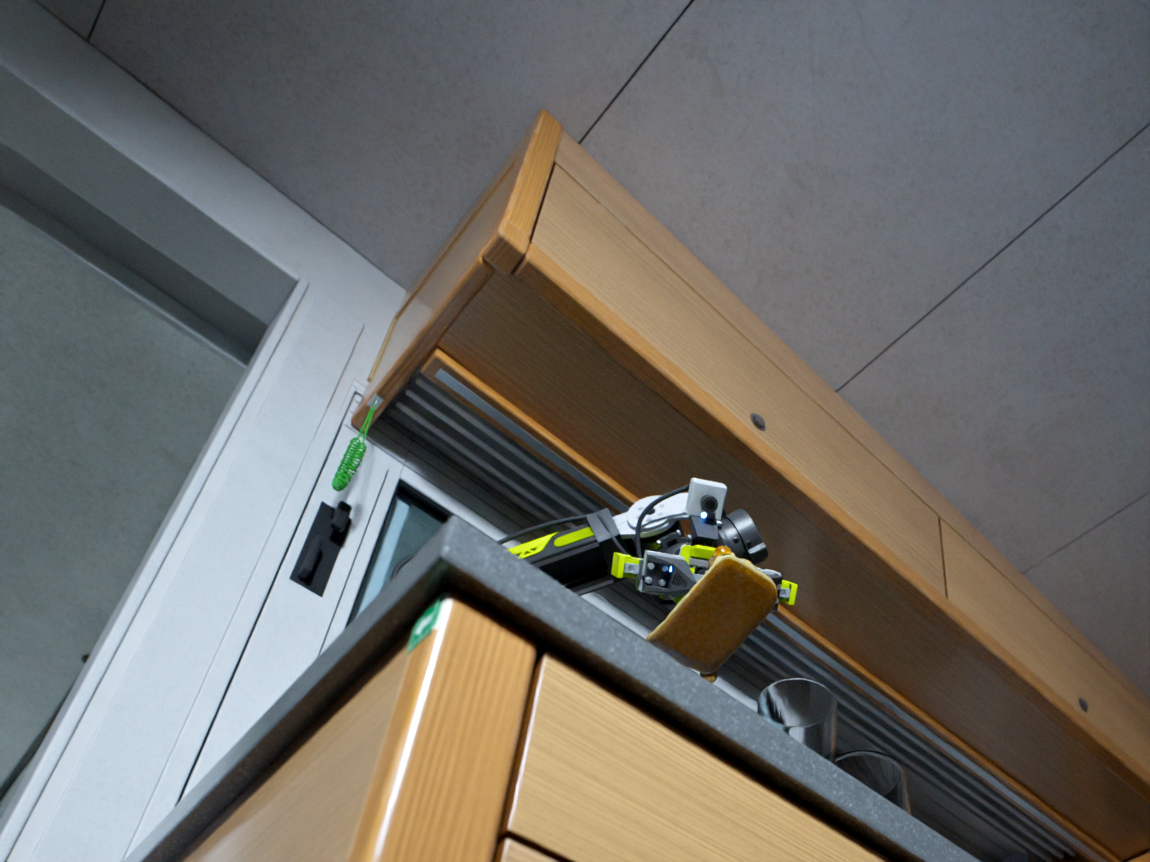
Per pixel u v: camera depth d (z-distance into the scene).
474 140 1.463
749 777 0.704
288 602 1.254
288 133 1.463
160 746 1.068
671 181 1.497
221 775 0.733
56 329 1.778
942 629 1.718
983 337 1.659
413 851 0.498
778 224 1.538
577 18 1.349
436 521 1.561
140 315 1.757
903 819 0.796
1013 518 1.918
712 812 0.662
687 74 1.394
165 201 1.389
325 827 0.559
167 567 1.160
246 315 1.558
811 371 1.702
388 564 1.422
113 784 1.021
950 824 2.264
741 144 1.457
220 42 1.380
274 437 1.328
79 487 2.029
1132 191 1.487
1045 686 1.852
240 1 1.345
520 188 1.301
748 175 1.488
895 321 1.644
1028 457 1.821
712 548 1.112
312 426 1.379
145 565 1.143
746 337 1.586
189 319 1.545
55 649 2.374
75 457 1.976
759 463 1.475
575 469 1.469
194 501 1.212
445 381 1.367
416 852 0.499
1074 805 2.092
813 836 0.728
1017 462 1.829
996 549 1.966
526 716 0.593
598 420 1.429
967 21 1.339
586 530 1.221
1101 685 2.071
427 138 1.463
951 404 1.749
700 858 0.637
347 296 1.534
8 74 1.276
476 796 0.537
